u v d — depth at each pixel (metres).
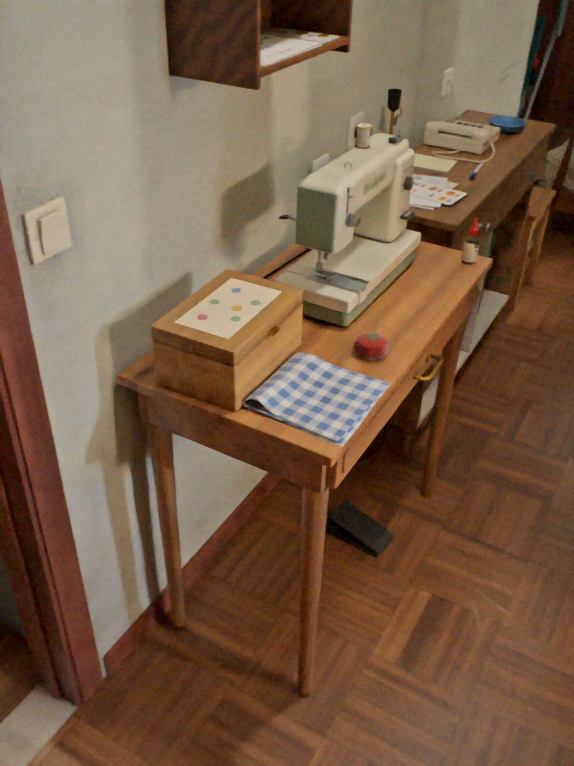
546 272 3.436
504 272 2.933
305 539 1.404
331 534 2.107
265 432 1.272
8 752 1.586
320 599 1.925
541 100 5.095
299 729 1.640
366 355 1.435
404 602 1.922
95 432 1.418
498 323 3.059
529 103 3.839
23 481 1.283
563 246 3.666
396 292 1.675
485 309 2.876
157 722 1.647
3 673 1.736
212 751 1.597
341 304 1.500
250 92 1.522
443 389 2.005
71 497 1.415
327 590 1.949
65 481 1.384
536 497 2.243
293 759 1.586
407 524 2.144
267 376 1.386
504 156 2.310
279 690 1.716
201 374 1.302
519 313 3.128
